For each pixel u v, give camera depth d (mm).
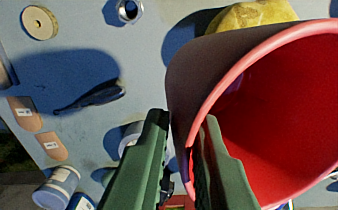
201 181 59
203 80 70
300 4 261
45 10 288
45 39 305
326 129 110
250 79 161
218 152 65
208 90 63
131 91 358
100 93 336
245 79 165
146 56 320
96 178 505
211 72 68
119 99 369
